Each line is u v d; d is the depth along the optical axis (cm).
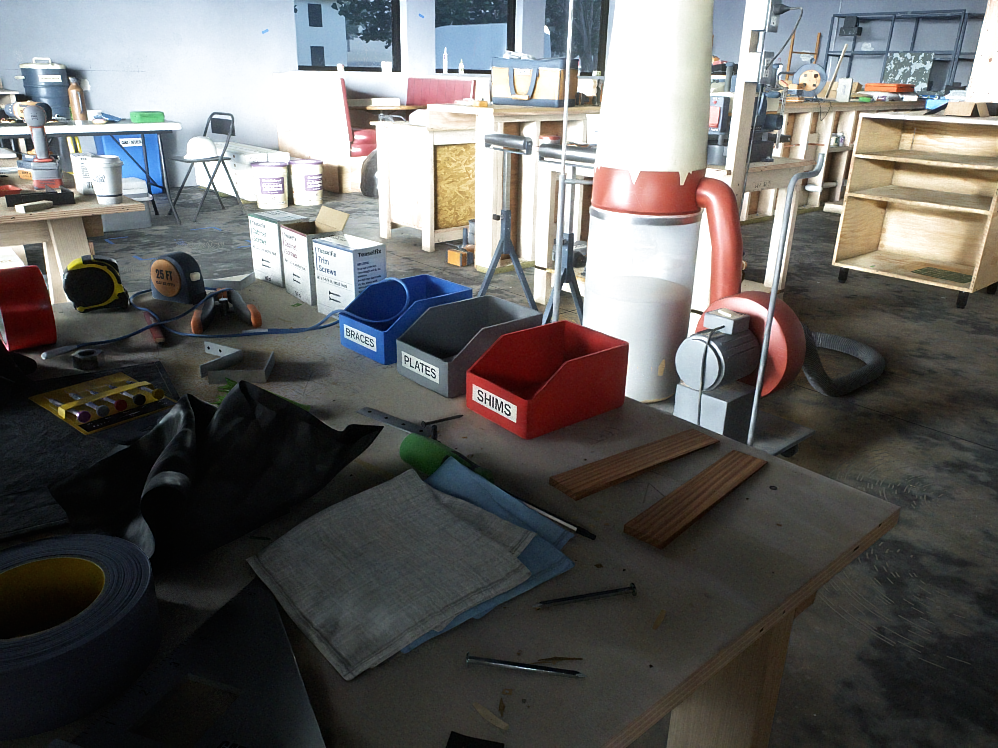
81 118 515.6
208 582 55.1
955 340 362.6
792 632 169.4
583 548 60.1
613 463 72.1
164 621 51.2
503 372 86.4
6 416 79.0
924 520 213.7
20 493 65.1
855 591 183.4
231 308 114.0
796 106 625.1
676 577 56.9
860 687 154.6
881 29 1039.6
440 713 44.4
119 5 678.2
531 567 56.6
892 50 1035.3
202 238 536.9
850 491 69.3
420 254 505.5
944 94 852.2
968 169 442.7
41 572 49.5
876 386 306.1
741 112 294.8
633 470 71.0
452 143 498.3
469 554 56.7
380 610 51.2
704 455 75.2
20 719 41.6
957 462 246.7
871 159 448.1
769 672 68.6
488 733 43.1
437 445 69.4
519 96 456.3
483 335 87.1
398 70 895.5
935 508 219.9
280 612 52.2
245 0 747.3
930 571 191.6
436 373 86.7
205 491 58.7
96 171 206.8
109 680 44.2
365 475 70.0
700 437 78.6
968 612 177.1
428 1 880.0
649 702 45.5
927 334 370.2
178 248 506.2
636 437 78.6
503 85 463.9
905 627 171.8
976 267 399.7
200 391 87.1
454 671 47.5
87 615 44.4
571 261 303.5
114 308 115.7
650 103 220.7
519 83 457.5
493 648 49.5
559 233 251.4
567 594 54.7
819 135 688.0
